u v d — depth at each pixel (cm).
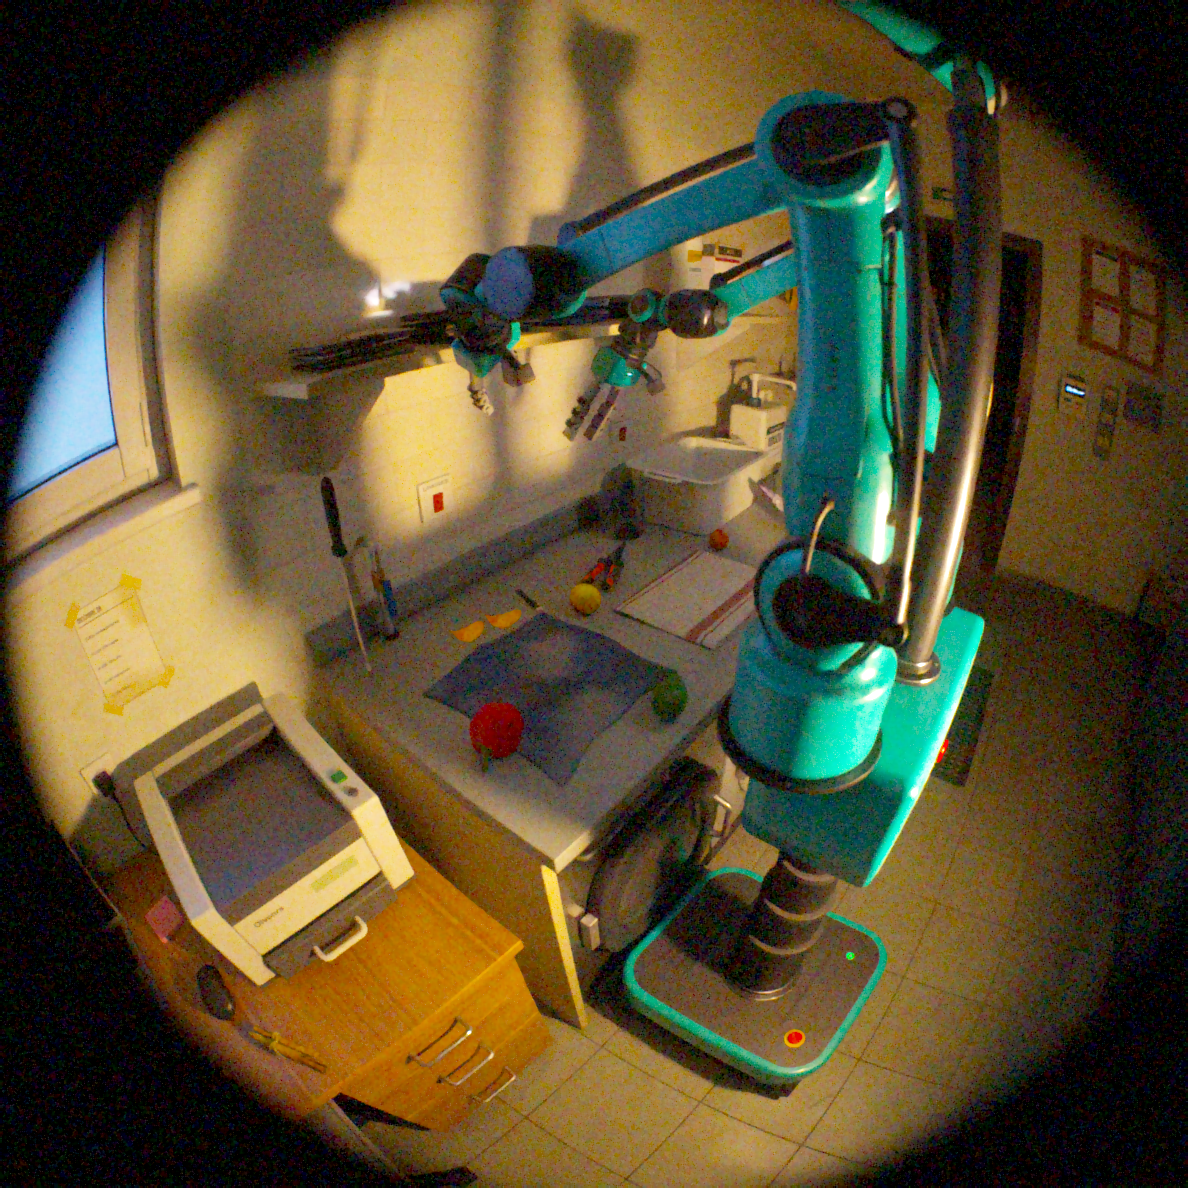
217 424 72.6
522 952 104.8
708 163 42.8
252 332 71.7
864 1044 106.7
